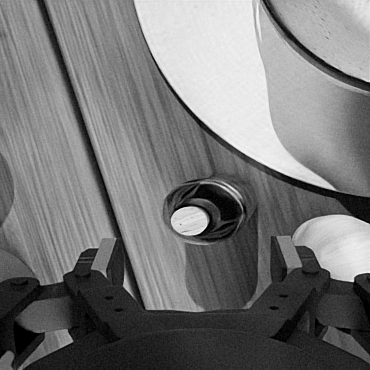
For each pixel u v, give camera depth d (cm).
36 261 42.9
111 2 40.7
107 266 24.1
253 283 40.9
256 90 39.6
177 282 41.6
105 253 25.3
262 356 13.6
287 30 35.3
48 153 42.2
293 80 39.3
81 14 41.1
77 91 41.6
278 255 24.9
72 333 22.9
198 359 13.2
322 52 33.8
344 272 34.8
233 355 13.4
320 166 39.2
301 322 20.9
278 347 14.2
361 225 35.9
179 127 40.8
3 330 20.2
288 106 39.5
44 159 42.3
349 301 22.3
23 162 42.5
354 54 31.2
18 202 42.8
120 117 41.3
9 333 20.6
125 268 42.3
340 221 35.7
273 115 39.6
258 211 40.5
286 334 18.4
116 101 41.2
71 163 42.0
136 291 42.9
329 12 29.3
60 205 42.4
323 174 39.2
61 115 41.8
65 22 41.3
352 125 39.0
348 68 33.6
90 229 42.2
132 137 41.3
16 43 41.9
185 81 39.9
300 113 39.4
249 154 39.6
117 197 41.7
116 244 26.3
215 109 39.8
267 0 35.5
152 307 42.0
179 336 14.1
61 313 22.7
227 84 39.8
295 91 39.4
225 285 41.2
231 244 40.9
